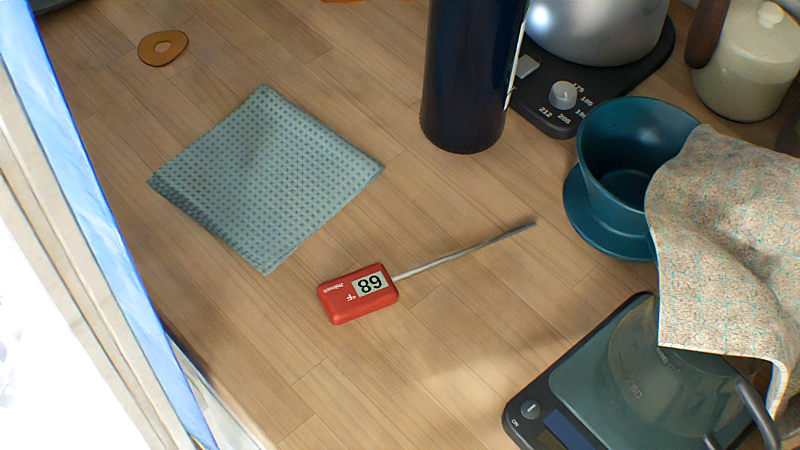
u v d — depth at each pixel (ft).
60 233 1.142
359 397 1.904
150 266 2.082
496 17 1.874
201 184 2.207
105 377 1.472
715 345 1.486
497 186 2.258
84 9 2.625
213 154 2.266
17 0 0.883
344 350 1.970
